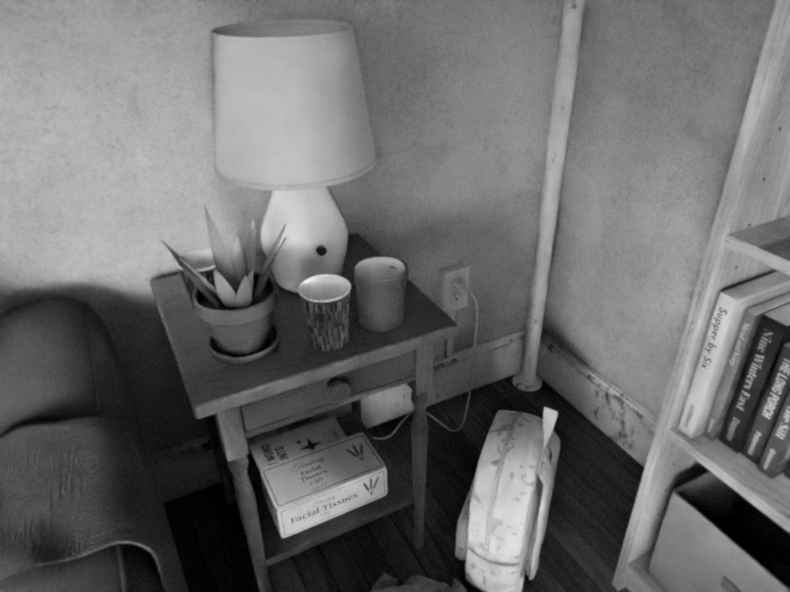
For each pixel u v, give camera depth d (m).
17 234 1.005
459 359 1.626
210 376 0.856
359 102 0.897
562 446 1.523
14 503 0.612
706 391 0.895
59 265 1.058
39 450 0.664
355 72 0.880
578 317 1.563
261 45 0.797
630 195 1.305
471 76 1.267
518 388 1.718
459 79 1.257
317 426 1.366
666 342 1.319
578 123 1.389
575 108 1.385
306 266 1.001
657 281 1.299
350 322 0.970
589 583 1.202
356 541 1.293
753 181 0.760
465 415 1.536
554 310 1.645
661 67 1.157
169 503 1.388
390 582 1.119
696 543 0.991
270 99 0.823
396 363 0.983
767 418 0.859
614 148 1.312
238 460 0.921
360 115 0.902
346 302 0.873
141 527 0.609
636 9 1.174
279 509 1.087
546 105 1.393
